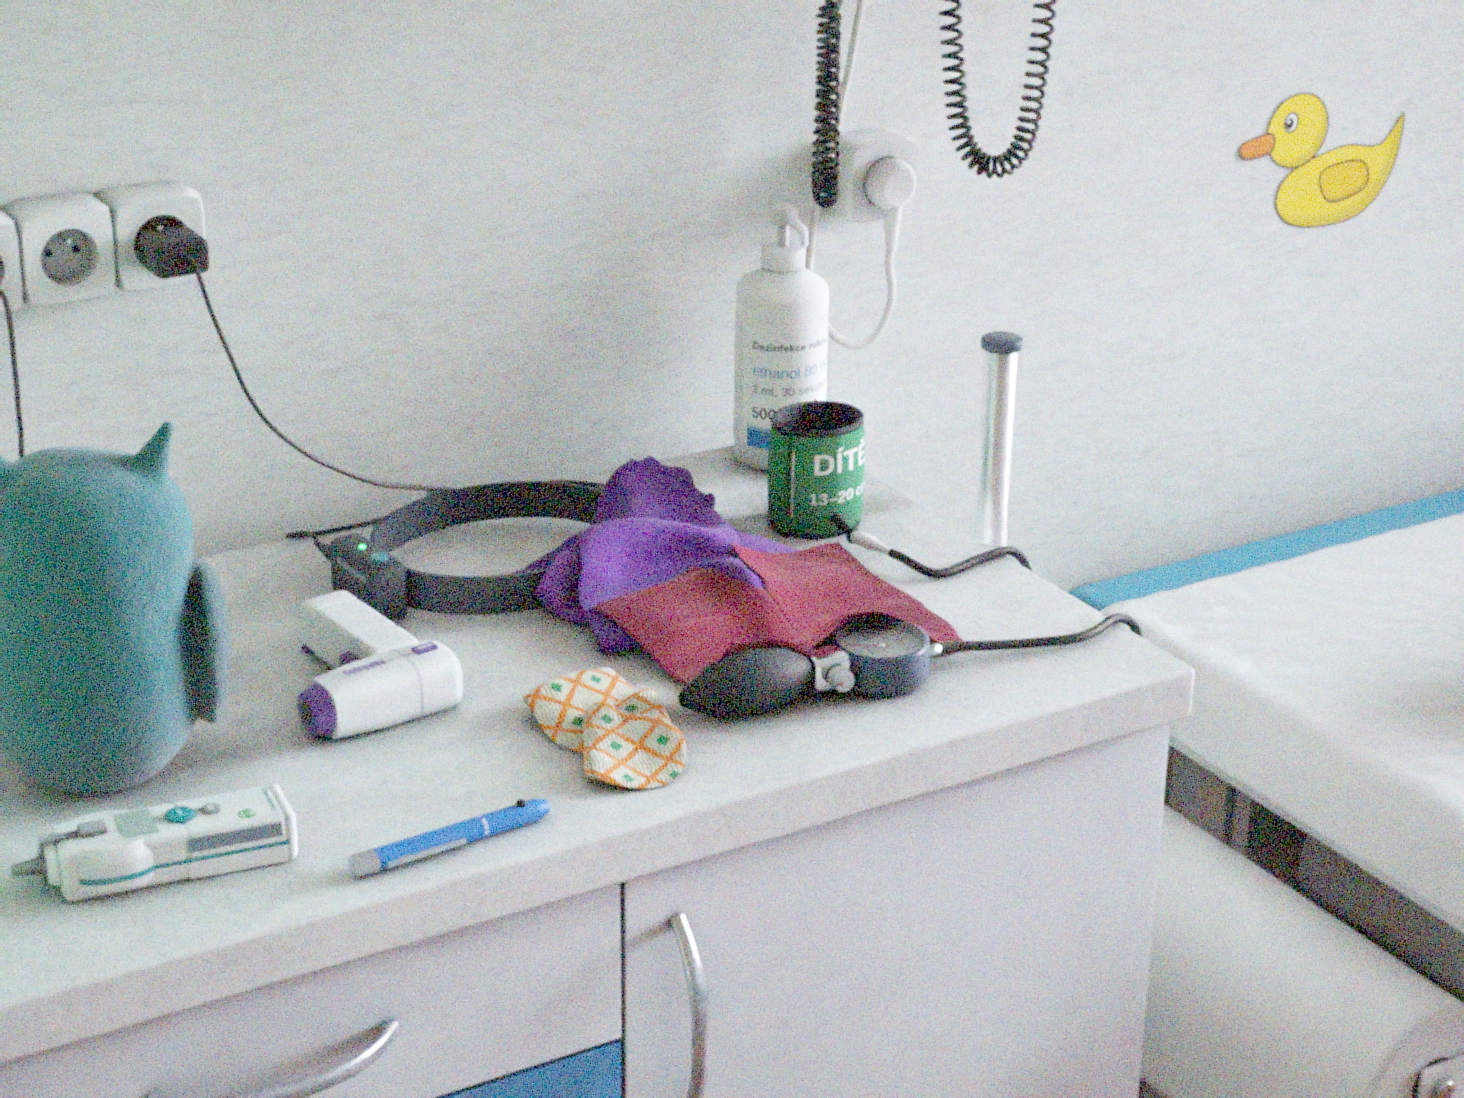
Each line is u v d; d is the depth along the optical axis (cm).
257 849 159.5
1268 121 243.8
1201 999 218.7
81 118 187.7
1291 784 221.4
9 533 159.4
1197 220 243.6
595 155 209.6
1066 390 242.6
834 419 207.0
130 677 161.9
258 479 204.4
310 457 195.3
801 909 177.3
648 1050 174.8
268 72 193.5
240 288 198.2
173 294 195.7
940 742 175.8
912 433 235.3
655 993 173.4
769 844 173.9
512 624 190.5
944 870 182.8
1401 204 256.0
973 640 189.0
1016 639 186.8
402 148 201.0
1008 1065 192.8
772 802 170.1
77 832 156.9
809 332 211.9
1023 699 180.9
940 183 227.4
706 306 219.7
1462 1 250.8
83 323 193.0
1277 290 251.6
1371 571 248.7
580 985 170.0
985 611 193.3
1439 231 259.8
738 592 190.4
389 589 189.3
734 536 198.1
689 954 170.9
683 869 171.0
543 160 207.4
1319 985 209.2
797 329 211.3
